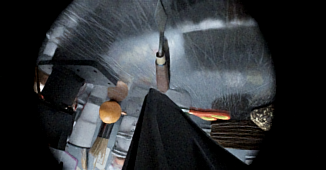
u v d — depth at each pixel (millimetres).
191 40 87
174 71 134
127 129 667
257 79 108
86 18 86
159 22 78
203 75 128
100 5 73
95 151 620
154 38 94
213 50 91
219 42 82
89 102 460
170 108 57
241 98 157
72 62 160
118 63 145
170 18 74
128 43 106
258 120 164
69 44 126
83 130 407
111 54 129
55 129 138
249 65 94
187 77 139
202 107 234
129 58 129
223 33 74
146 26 84
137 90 226
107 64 154
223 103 190
